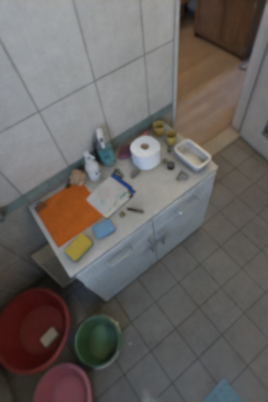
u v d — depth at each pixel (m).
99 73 0.993
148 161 1.223
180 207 1.272
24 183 1.133
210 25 2.942
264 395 1.383
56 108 0.980
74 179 1.220
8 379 1.532
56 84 0.913
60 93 0.947
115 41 0.942
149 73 1.153
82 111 1.066
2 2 0.665
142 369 1.496
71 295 1.751
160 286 1.728
